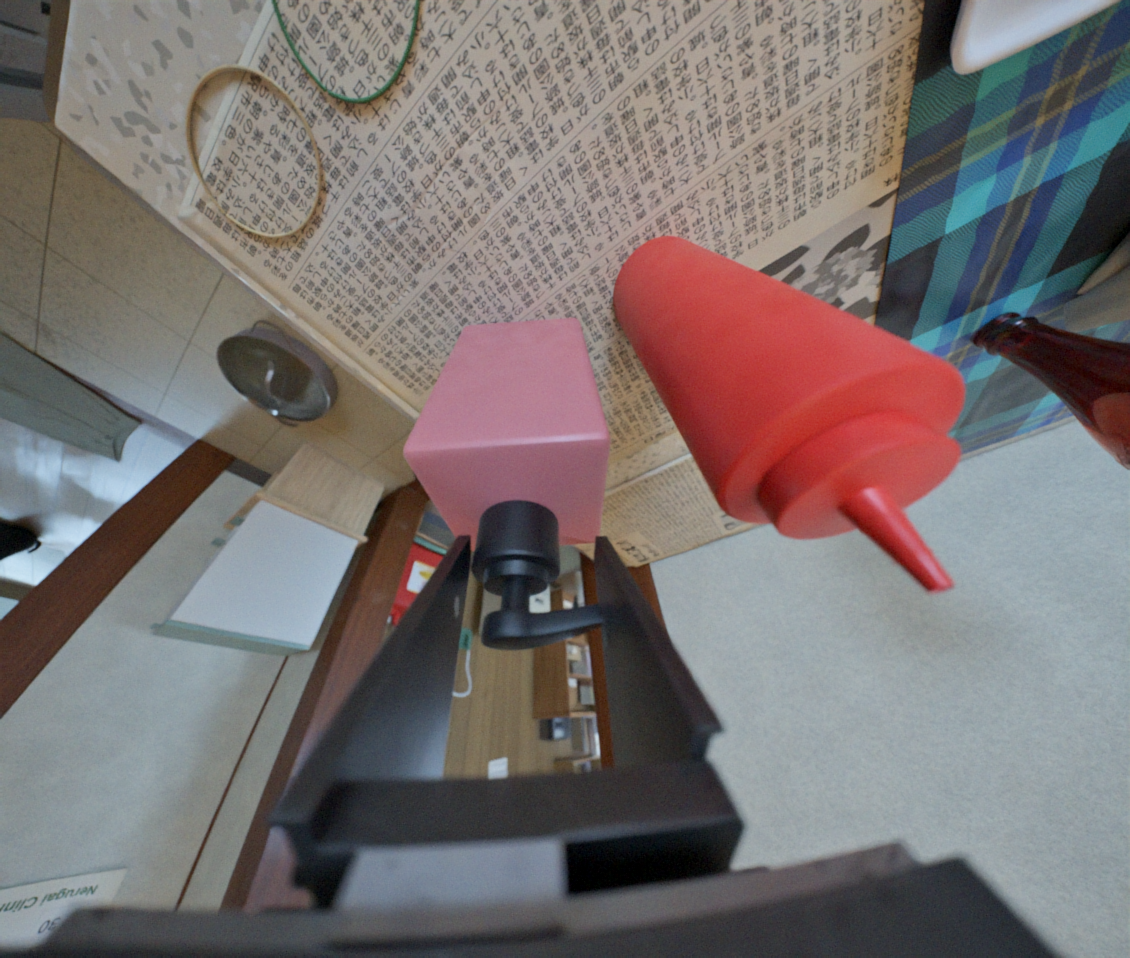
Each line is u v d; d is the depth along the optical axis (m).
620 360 0.205
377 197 0.133
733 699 0.322
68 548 1.588
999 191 0.136
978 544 0.276
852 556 0.331
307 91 0.106
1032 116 0.115
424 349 0.191
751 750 0.290
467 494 0.111
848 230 0.151
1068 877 0.161
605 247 0.154
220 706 0.837
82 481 1.168
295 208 0.134
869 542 0.329
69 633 0.654
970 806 0.200
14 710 0.551
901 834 0.212
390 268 0.156
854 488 0.058
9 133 0.452
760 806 0.265
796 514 0.065
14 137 0.457
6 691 0.549
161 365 0.822
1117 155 0.123
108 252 0.608
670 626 0.401
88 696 0.645
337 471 1.140
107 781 0.617
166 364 0.821
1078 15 0.086
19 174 0.493
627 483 0.306
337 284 0.160
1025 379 0.229
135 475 1.162
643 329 0.122
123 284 0.659
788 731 0.283
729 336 0.076
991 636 0.241
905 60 0.105
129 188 0.121
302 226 0.138
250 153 0.118
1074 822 0.171
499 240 0.150
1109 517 0.232
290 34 0.095
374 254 0.151
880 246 0.157
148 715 0.715
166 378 0.854
